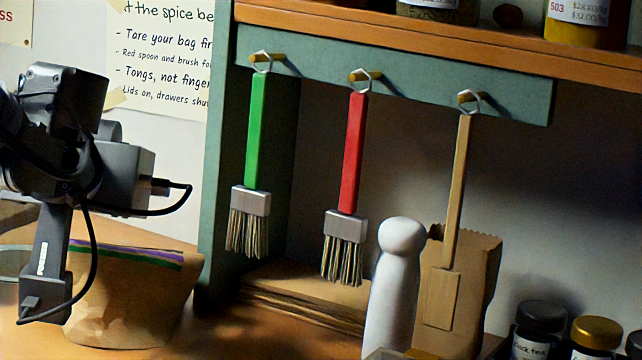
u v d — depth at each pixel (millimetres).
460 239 1072
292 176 1241
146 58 1354
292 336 1099
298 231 1254
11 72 1508
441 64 956
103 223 1406
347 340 1092
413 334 1061
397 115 1152
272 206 1219
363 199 1194
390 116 1158
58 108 903
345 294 1121
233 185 1148
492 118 1083
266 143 1183
